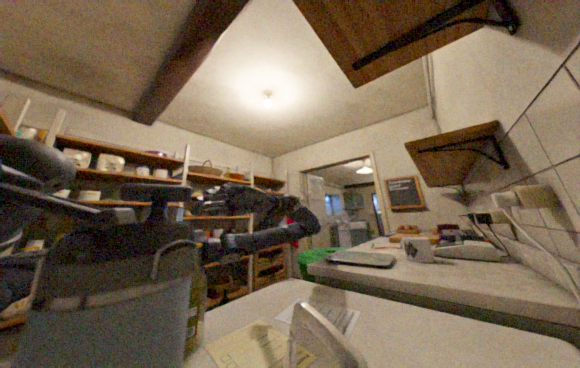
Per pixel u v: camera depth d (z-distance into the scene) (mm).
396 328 312
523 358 239
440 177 1127
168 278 112
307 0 339
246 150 2763
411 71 1370
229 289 1783
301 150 2775
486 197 820
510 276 435
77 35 1026
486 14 374
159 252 112
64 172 160
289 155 2920
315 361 247
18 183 128
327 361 246
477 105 588
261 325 334
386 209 1858
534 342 268
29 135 1067
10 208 148
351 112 1882
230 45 1117
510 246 604
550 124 296
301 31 1048
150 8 910
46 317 89
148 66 1245
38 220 1203
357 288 498
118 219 147
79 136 1429
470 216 910
